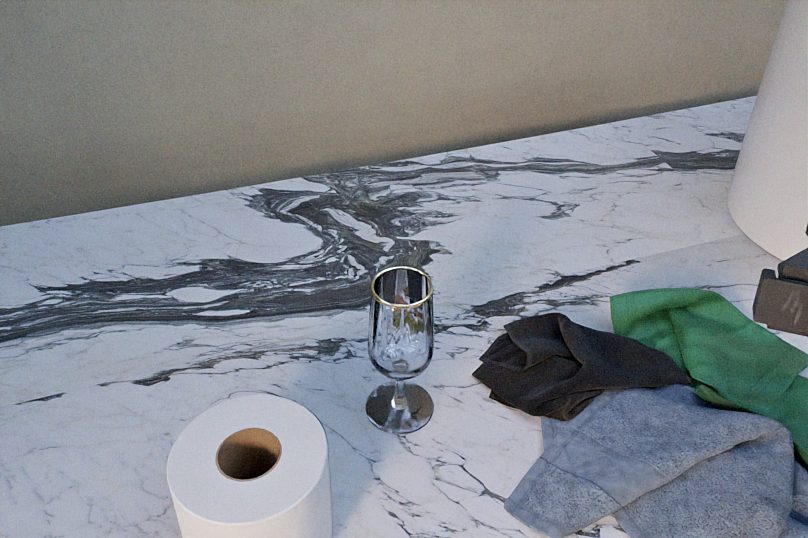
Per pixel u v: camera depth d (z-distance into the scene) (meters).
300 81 1.023
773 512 0.563
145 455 0.651
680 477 0.616
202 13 0.929
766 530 0.563
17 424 0.676
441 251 0.873
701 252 0.880
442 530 0.599
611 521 0.609
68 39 0.899
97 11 0.891
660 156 1.043
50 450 0.655
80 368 0.726
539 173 1.006
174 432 0.669
